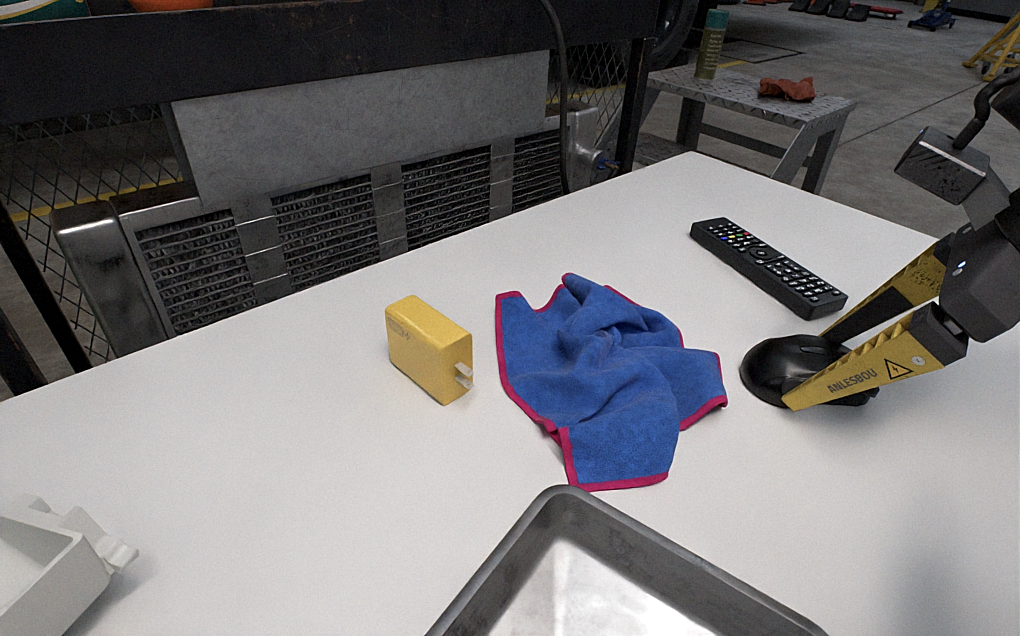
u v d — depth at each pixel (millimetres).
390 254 775
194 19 484
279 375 452
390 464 386
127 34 459
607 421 386
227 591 310
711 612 298
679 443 412
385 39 602
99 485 361
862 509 372
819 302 537
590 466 385
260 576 318
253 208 620
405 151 697
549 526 333
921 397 463
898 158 3060
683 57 4410
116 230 540
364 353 478
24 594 231
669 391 420
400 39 613
